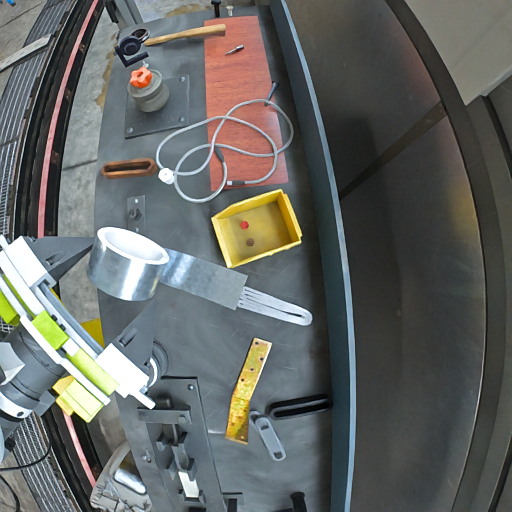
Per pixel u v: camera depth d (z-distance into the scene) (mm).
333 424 457
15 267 143
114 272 179
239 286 237
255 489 448
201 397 476
